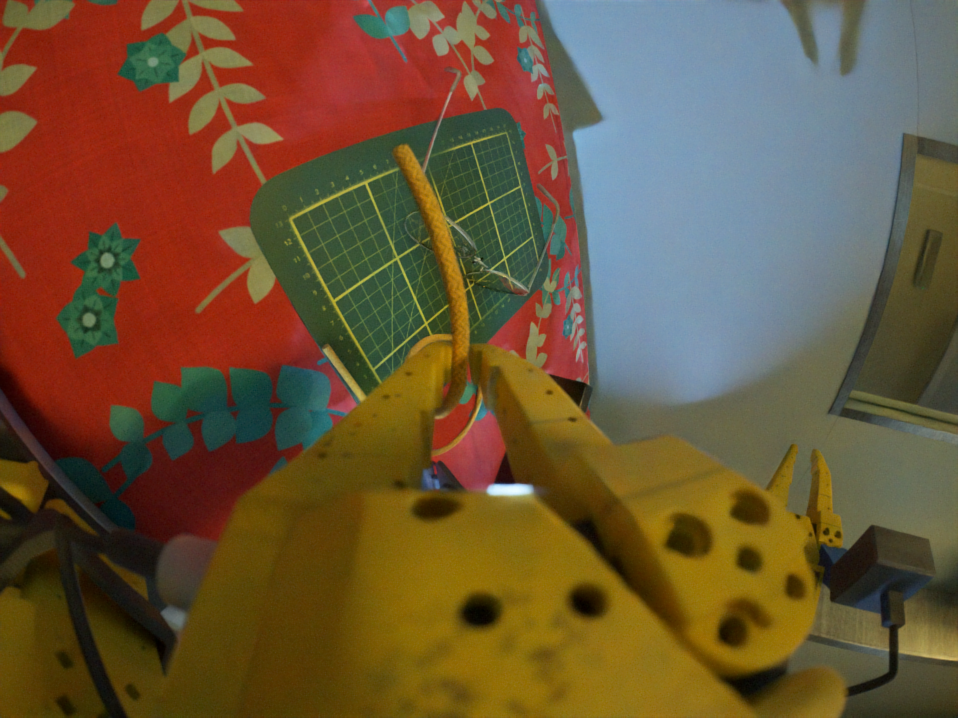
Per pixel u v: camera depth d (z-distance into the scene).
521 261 0.300
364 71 0.147
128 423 0.096
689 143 0.293
